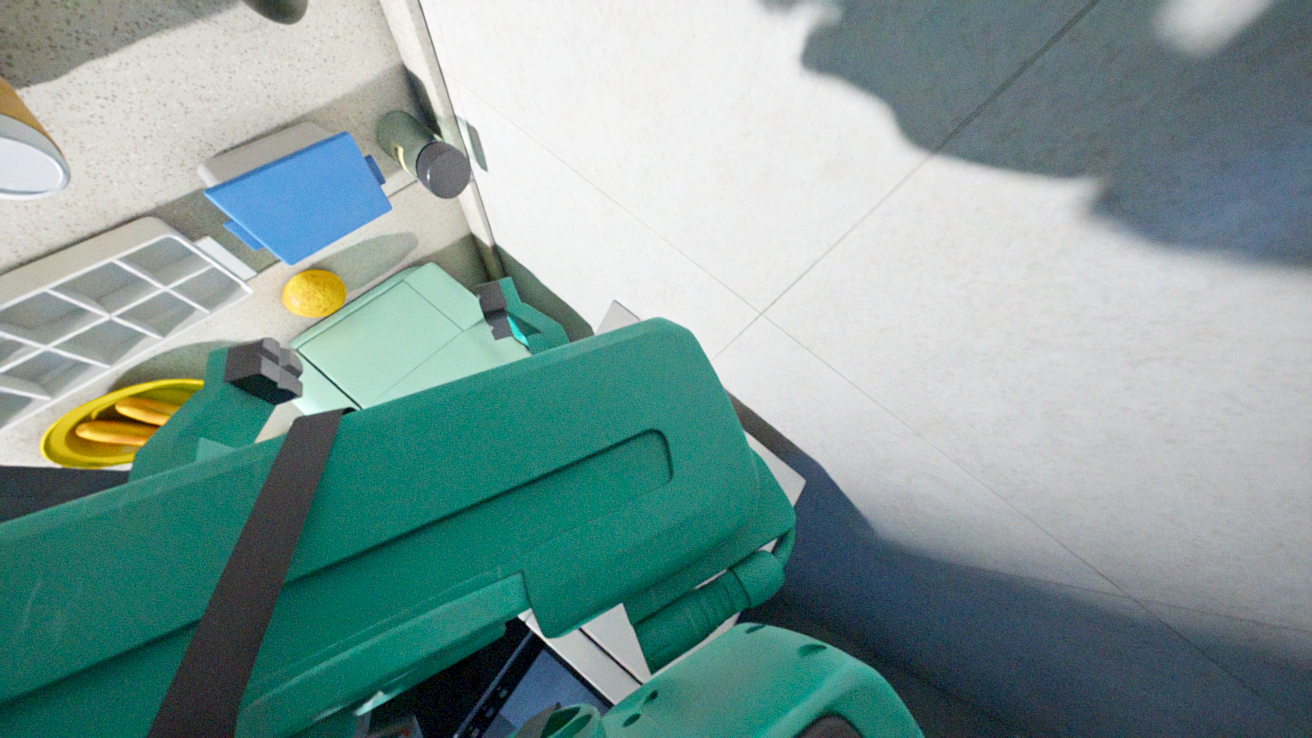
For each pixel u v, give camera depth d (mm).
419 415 93
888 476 428
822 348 343
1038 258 193
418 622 61
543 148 387
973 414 291
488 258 721
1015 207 184
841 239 254
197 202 343
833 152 218
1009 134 167
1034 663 544
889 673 1202
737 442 98
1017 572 407
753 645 91
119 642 65
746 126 239
